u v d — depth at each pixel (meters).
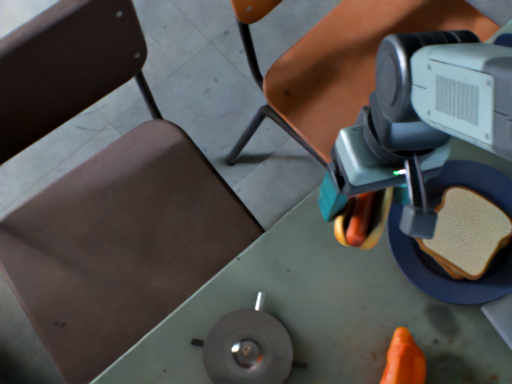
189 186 1.462
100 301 1.411
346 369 1.079
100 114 1.997
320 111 1.493
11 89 1.182
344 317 1.097
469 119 0.572
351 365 1.080
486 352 1.078
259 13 1.335
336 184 0.827
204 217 1.446
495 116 0.537
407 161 0.758
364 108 0.817
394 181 0.820
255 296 1.110
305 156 1.948
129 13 1.209
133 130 1.497
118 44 1.244
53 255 1.437
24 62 1.158
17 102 1.209
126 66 1.292
